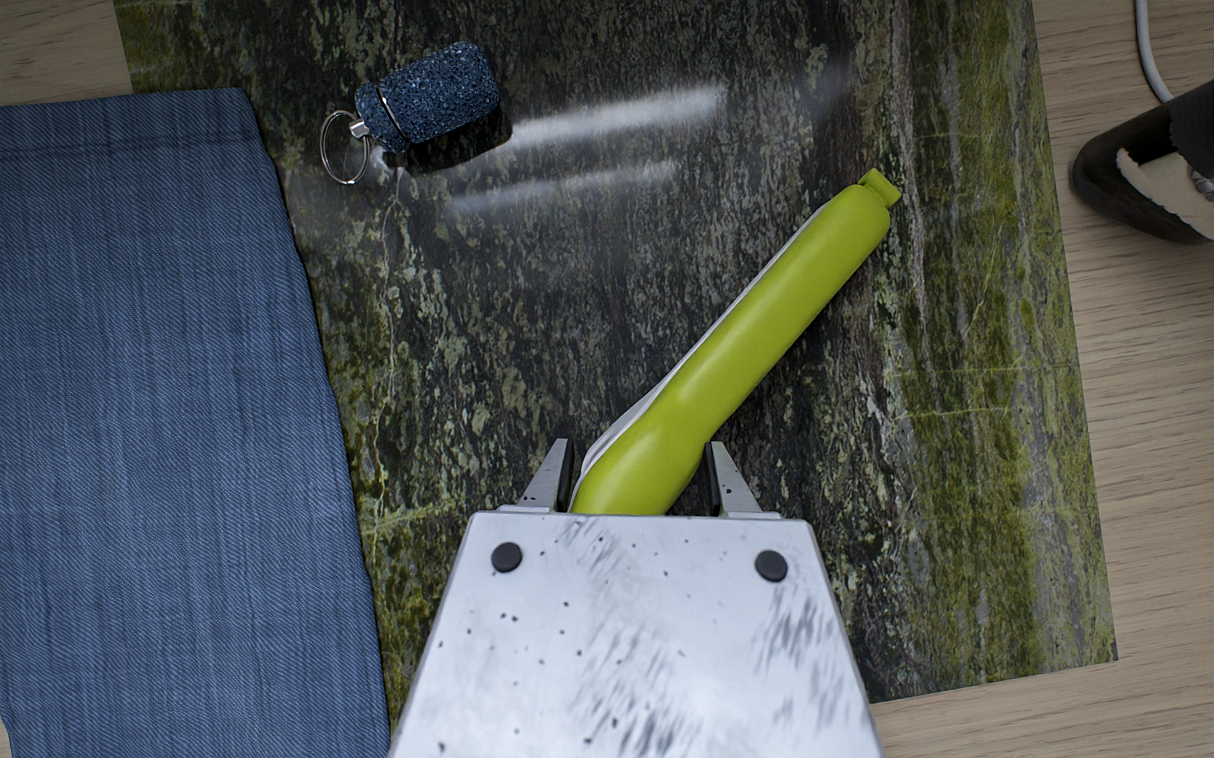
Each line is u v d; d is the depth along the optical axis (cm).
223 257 19.6
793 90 19.6
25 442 20.2
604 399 20.2
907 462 20.4
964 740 21.2
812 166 19.8
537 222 19.8
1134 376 20.4
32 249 19.8
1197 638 21.0
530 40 19.5
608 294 20.0
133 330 19.9
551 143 19.7
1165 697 21.2
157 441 20.1
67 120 19.5
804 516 20.5
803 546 8.9
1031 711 21.2
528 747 6.5
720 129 19.7
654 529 9.2
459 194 19.8
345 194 19.8
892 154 19.8
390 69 19.5
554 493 13.0
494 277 20.0
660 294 20.0
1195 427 20.6
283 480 20.1
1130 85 19.8
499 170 19.7
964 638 20.8
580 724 6.7
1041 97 19.7
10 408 20.1
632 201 19.8
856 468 20.4
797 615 7.9
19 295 19.9
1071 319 20.1
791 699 6.9
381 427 20.2
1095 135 19.9
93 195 19.6
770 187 19.8
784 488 20.4
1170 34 19.7
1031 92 19.7
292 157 19.7
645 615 7.9
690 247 19.9
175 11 19.4
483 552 8.9
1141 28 19.5
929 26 19.5
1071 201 20.1
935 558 20.6
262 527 20.2
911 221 19.9
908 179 19.8
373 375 20.1
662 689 7.0
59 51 19.6
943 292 20.0
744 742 6.5
